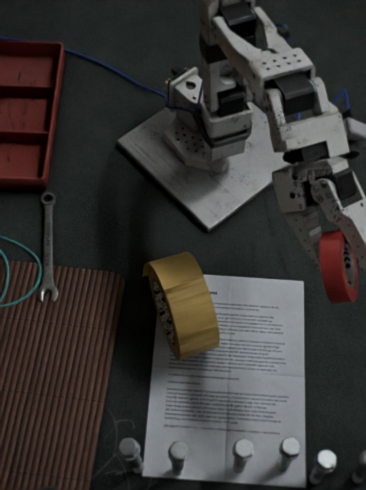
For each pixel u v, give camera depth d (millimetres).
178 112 1029
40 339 906
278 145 719
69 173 1026
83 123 1066
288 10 1178
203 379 889
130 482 833
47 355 896
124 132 1060
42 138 1036
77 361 893
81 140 1052
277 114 708
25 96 1082
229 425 864
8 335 907
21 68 1108
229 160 1027
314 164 715
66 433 852
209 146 957
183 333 825
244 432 860
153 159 1026
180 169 1019
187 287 826
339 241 701
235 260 967
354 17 1173
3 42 1100
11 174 1019
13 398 871
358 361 904
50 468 834
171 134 1028
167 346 908
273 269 961
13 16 1162
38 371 886
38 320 917
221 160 1009
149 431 859
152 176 1016
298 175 722
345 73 1119
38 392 874
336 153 719
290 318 929
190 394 881
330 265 696
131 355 903
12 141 1043
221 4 814
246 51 759
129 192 1013
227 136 952
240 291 945
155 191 1014
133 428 861
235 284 949
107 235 981
